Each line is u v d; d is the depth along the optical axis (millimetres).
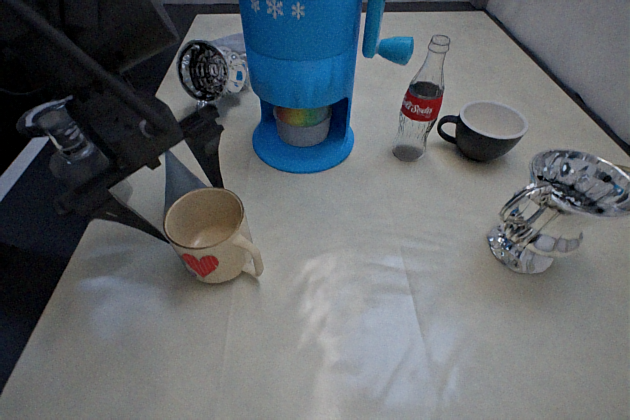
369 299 349
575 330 328
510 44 754
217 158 339
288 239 400
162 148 230
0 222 418
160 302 347
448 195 447
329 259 382
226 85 497
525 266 370
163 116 218
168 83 641
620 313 339
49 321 334
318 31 334
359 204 437
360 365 307
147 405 286
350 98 438
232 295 352
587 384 296
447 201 440
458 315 338
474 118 504
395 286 359
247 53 391
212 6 913
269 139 502
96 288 358
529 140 525
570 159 330
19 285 361
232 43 713
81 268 374
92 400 288
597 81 572
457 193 450
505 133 488
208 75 580
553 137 530
